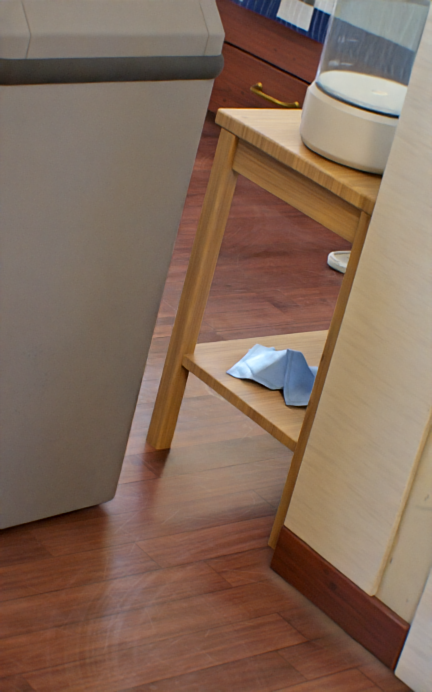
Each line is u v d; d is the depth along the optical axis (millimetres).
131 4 1815
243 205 3425
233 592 2048
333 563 2031
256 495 2294
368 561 1982
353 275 2010
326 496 2031
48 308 1909
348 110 2029
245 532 2193
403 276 1897
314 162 2054
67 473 2068
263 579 2093
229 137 2168
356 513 1991
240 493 2288
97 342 1996
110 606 1956
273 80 3753
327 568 2037
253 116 2184
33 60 1717
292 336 2443
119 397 2072
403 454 1921
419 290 1879
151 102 1874
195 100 1923
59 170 1822
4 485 1994
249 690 1863
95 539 2088
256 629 1983
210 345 2344
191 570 2073
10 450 1974
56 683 1790
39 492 2046
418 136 1859
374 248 1930
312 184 2066
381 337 1934
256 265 3120
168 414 2331
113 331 2007
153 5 1839
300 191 2084
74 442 2050
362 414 1969
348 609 2013
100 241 1920
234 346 2360
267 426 2169
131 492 2220
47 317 1915
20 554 2013
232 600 2031
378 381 1944
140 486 2241
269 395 2237
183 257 3069
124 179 1901
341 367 1991
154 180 1937
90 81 1788
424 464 1913
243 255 3153
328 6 3562
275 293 3011
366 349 1955
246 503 2266
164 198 1963
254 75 3797
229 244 3191
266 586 2079
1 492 1996
